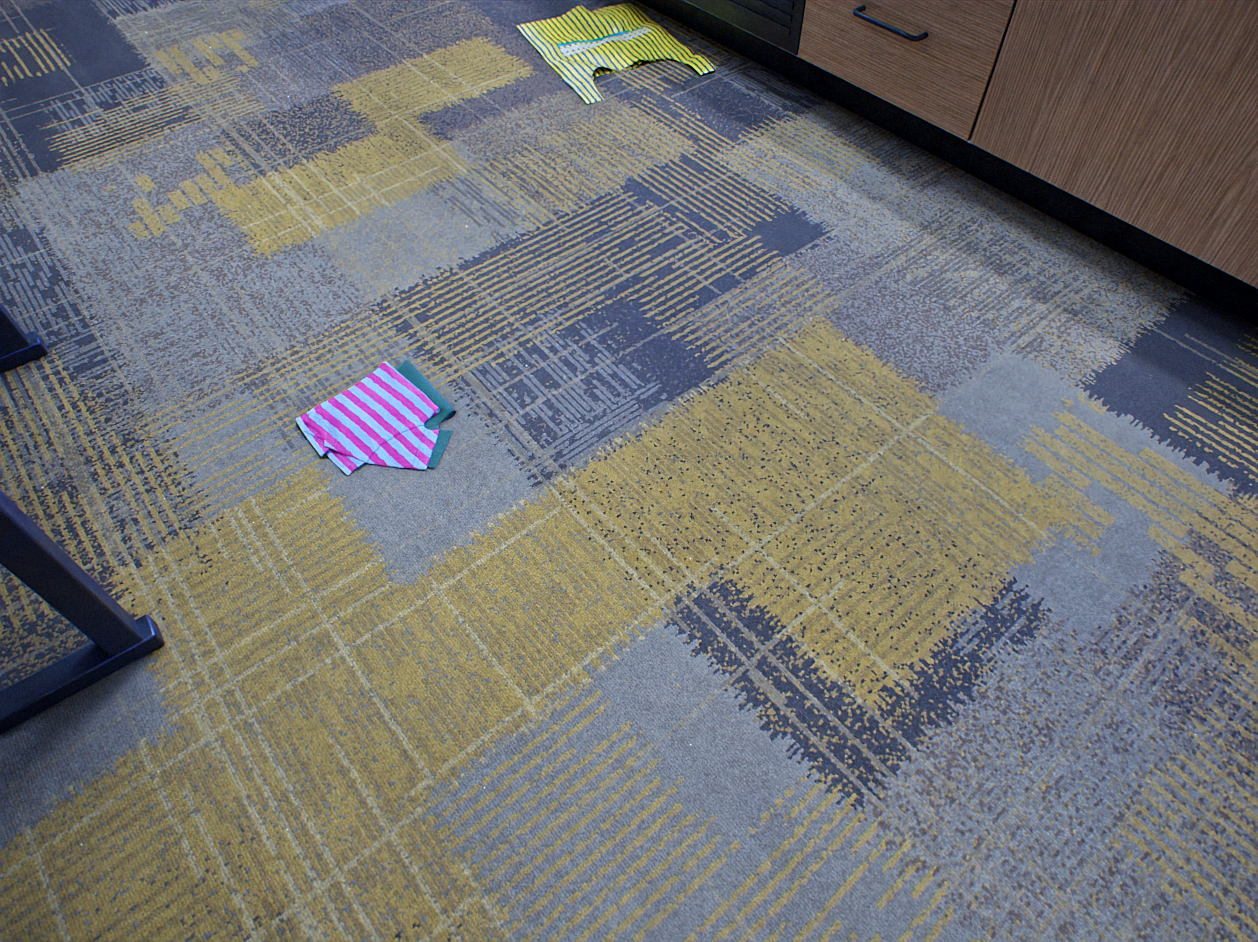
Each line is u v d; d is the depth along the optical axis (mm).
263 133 1863
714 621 1092
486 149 1823
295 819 928
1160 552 1165
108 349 1412
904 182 1753
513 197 1706
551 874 895
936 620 1095
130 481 1231
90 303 1488
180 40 2159
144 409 1324
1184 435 1305
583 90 1984
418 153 1812
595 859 905
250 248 1593
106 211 1669
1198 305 1507
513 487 1230
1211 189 1344
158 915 865
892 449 1282
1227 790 955
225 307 1483
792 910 874
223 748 978
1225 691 1033
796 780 961
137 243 1602
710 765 972
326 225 1642
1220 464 1268
